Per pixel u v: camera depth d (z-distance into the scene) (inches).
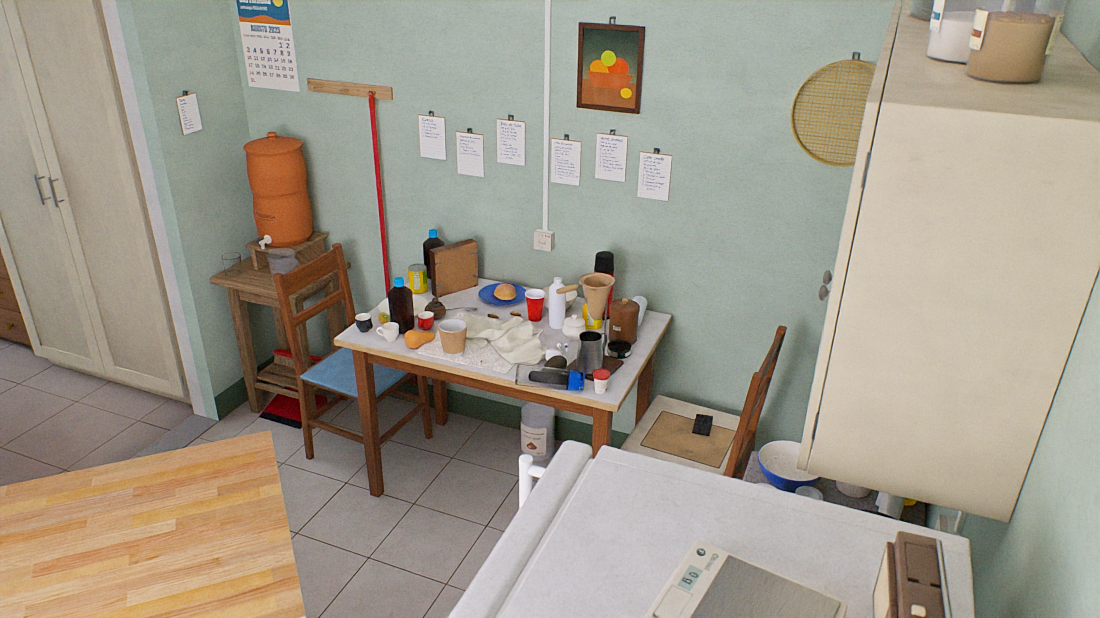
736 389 127.95
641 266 125.34
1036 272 41.70
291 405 155.61
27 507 75.99
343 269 138.87
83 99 129.85
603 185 122.09
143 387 159.71
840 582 41.28
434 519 128.06
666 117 113.94
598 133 118.69
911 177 42.12
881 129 41.71
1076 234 40.25
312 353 162.28
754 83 107.39
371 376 122.82
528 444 139.67
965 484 48.13
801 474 83.35
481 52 120.72
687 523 45.04
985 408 45.73
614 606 39.80
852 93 103.24
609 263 119.58
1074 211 39.86
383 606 112.51
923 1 66.56
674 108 112.96
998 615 46.58
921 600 34.66
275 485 79.01
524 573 42.52
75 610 65.25
